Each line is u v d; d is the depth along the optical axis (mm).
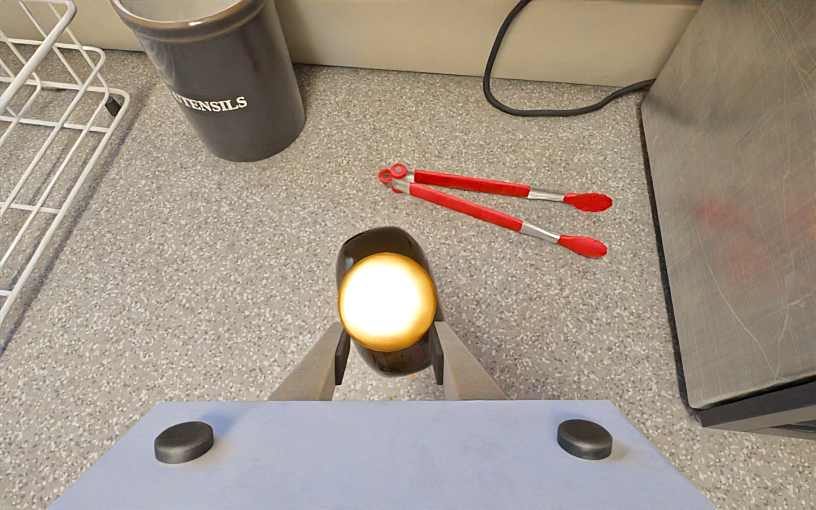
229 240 428
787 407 252
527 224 407
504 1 441
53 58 547
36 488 333
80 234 433
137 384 367
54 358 378
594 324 387
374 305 139
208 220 439
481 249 422
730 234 310
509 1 440
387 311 139
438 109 503
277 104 429
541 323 388
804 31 262
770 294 268
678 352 375
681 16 434
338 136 486
